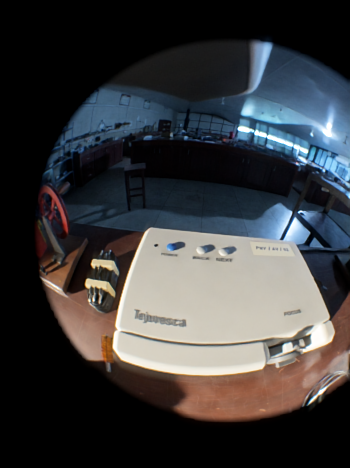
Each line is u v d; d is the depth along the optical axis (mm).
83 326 115
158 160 2665
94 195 1961
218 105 6764
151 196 2262
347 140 3726
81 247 225
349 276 336
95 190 2108
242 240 257
